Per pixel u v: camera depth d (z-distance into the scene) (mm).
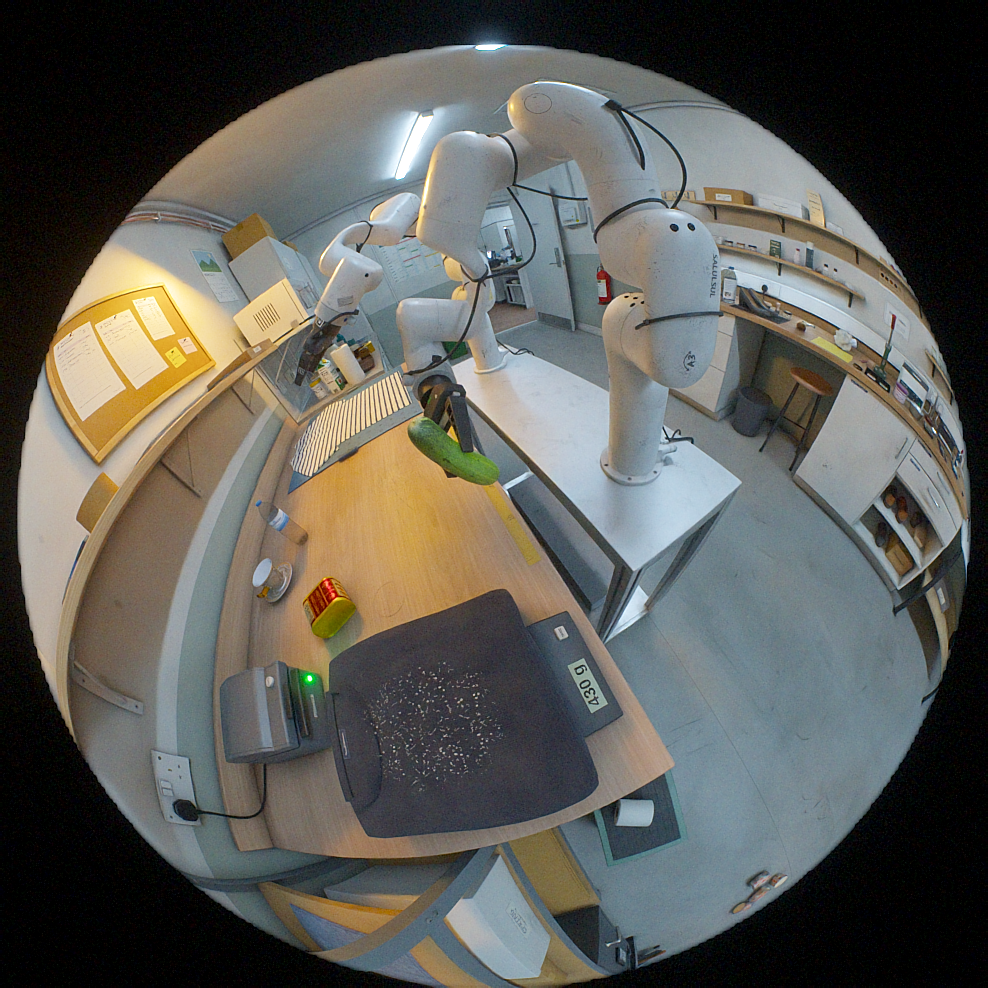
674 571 722
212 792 188
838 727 405
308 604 465
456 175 159
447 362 414
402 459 749
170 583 366
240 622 518
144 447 361
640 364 264
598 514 454
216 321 728
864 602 631
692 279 154
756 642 854
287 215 1207
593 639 360
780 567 982
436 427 309
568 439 583
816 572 871
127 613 226
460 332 391
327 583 486
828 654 637
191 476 500
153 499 375
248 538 682
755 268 903
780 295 857
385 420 932
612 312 281
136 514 314
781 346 1103
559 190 1730
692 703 828
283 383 1304
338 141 523
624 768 243
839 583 771
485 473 386
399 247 2378
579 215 1775
